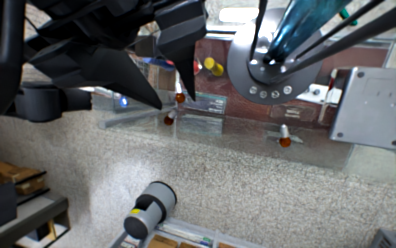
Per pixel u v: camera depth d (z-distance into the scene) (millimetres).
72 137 1758
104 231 2022
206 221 1592
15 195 150
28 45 101
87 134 1694
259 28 128
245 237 1526
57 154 1884
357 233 1260
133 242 1399
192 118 1361
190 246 1404
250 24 246
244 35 252
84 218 2056
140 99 143
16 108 275
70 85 100
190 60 106
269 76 246
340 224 1275
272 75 245
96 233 2072
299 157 1226
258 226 1462
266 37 236
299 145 1205
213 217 1560
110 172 1747
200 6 81
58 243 2351
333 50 74
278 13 235
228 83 779
